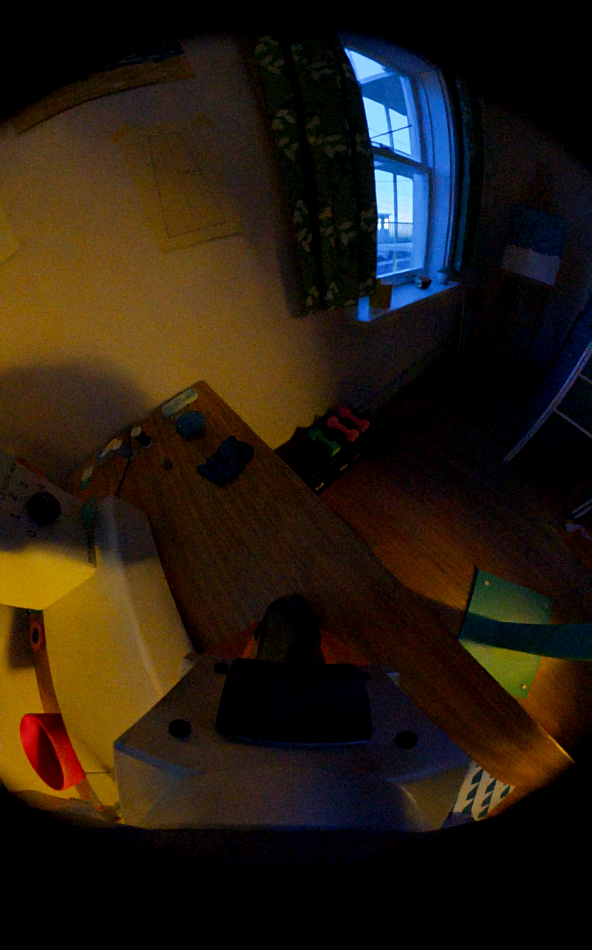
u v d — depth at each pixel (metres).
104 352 0.365
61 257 0.206
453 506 0.829
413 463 1.019
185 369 0.506
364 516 0.929
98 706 0.089
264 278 0.459
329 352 0.763
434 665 0.125
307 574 0.215
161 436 0.429
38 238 0.158
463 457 0.953
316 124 0.156
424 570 0.715
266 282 0.469
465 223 0.534
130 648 0.126
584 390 0.405
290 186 0.274
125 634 0.134
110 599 0.157
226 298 0.446
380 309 0.672
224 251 0.368
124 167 0.154
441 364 1.443
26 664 0.155
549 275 0.540
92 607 0.153
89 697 0.094
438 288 0.775
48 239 0.171
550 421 0.614
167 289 0.362
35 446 0.361
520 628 0.368
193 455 0.369
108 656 0.121
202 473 0.315
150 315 0.377
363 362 0.927
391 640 0.153
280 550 0.239
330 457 0.834
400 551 0.792
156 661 0.126
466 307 1.185
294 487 0.286
